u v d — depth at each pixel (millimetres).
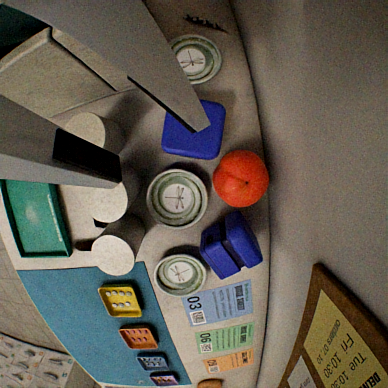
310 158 203
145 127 314
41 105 216
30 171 52
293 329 280
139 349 436
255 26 220
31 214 327
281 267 333
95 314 400
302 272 254
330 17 88
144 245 362
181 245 365
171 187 331
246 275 389
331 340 149
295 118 214
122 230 272
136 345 418
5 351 1276
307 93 174
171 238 361
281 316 339
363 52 77
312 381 166
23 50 88
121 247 254
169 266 365
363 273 127
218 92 305
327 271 185
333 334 148
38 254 343
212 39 280
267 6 165
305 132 201
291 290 293
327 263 190
